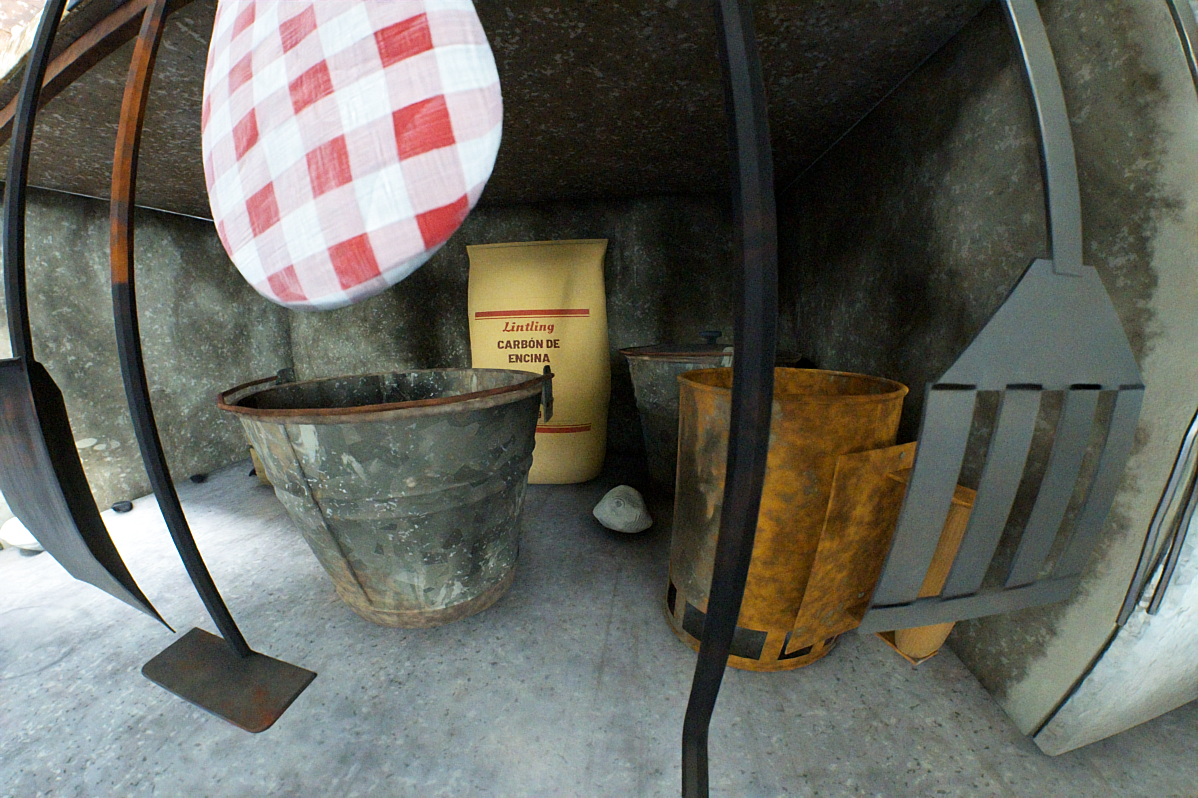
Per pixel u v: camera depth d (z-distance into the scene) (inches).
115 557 5.47
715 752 7.42
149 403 4.85
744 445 3.43
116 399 18.91
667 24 9.95
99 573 6.46
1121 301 5.33
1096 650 4.75
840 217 18.69
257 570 14.65
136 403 4.62
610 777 6.87
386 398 19.13
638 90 14.37
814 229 22.12
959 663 8.72
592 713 8.99
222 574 13.86
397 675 10.01
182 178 16.92
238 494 22.66
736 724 8.26
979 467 9.97
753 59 2.68
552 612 13.74
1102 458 2.96
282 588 13.68
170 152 13.78
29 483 5.83
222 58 3.07
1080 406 2.91
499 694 9.63
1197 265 3.55
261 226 3.33
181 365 24.03
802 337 25.33
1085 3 3.60
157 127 11.40
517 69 12.62
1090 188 5.52
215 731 6.47
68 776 3.45
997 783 4.56
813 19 8.82
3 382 5.26
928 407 3.17
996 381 3.02
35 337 13.55
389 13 2.40
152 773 4.59
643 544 18.86
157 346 21.94
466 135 2.68
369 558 10.87
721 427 9.94
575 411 25.19
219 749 5.97
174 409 23.43
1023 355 2.93
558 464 26.14
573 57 11.98
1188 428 2.73
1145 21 2.67
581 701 9.45
